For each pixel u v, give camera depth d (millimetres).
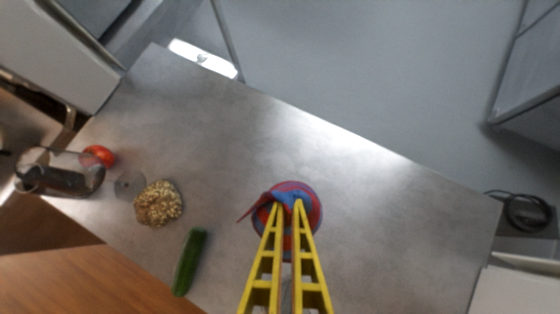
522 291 381
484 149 1469
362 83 1650
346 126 1566
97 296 1358
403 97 1602
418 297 473
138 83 658
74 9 630
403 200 528
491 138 1487
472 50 1675
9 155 669
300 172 559
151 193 524
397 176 543
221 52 1795
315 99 1636
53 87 518
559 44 1139
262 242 105
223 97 629
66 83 538
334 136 580
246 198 549
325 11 1849
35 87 498
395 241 505
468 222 507
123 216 554
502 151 1459
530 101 1162
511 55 1504
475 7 1779
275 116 604
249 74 1724
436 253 493
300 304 81
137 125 620
